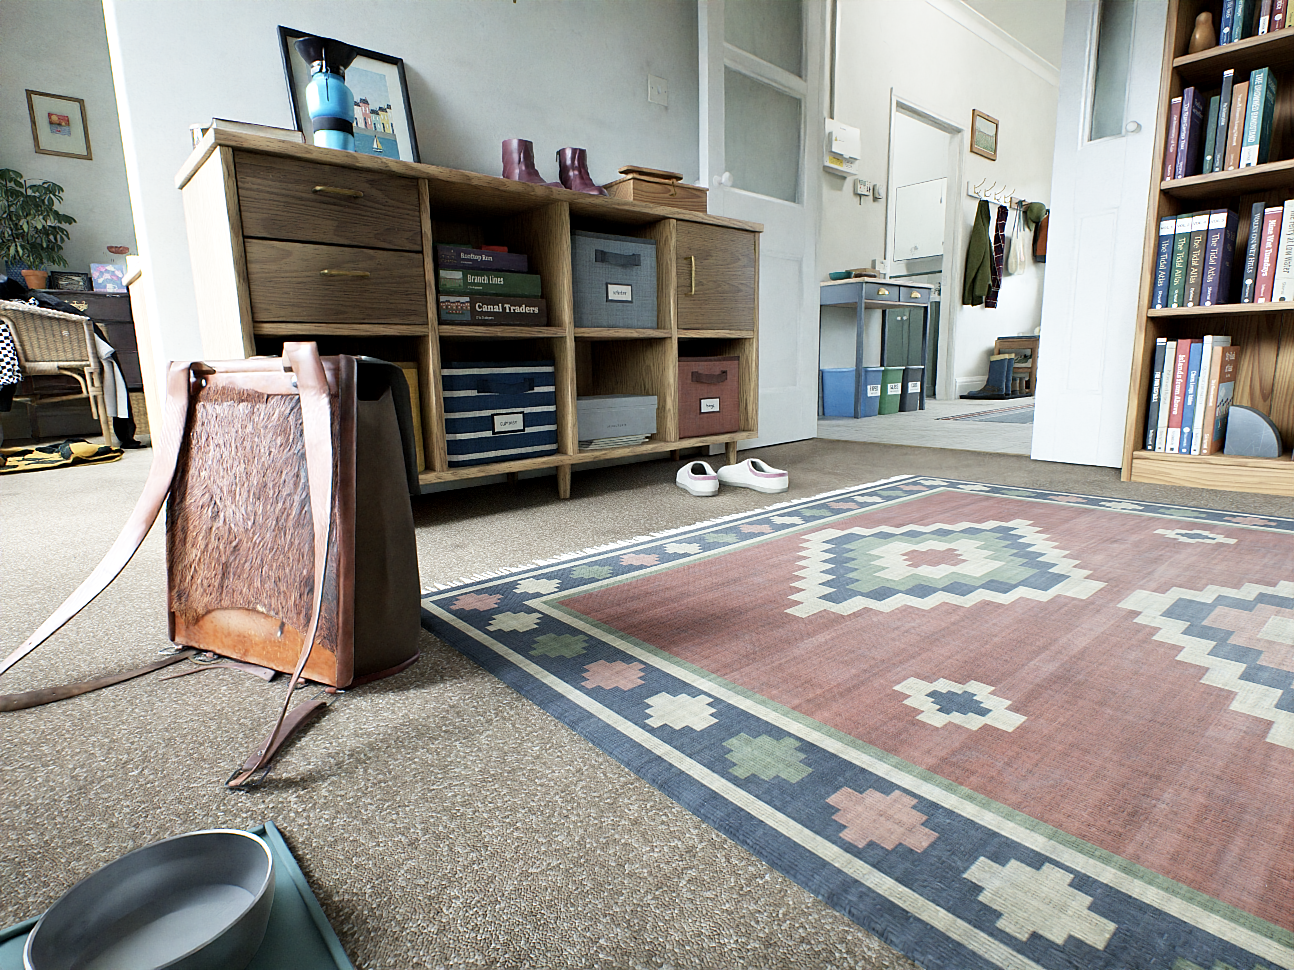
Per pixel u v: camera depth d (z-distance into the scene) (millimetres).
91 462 2812
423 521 1625
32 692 762
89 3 4047
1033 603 987
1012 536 1348
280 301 1313
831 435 3205
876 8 4285
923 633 890
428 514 1701
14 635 971
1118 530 1375
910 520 1498
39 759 655
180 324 1564
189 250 1559
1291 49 1643
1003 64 5485
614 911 458
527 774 613
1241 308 1691
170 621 903
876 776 589
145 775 625
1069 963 405
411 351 1596
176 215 1535
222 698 769
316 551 729
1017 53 5583
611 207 1784
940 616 947
